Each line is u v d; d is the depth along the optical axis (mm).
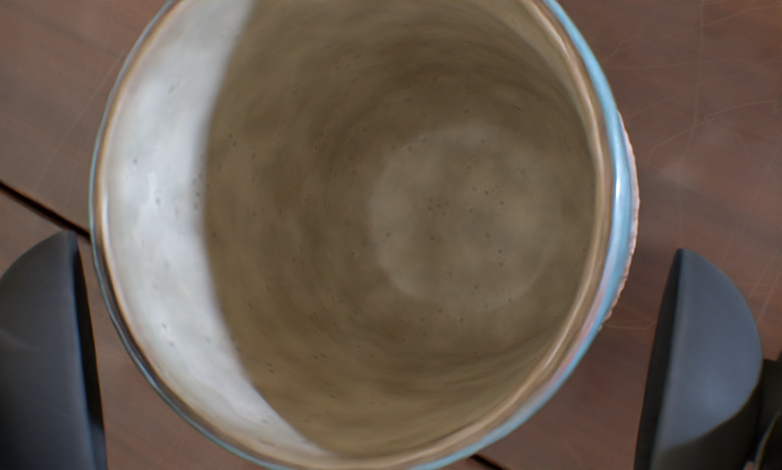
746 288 174
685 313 84
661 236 179
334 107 161
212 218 131
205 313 120
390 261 186
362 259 185
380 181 186
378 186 186
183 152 120
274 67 130
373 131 181
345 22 127
